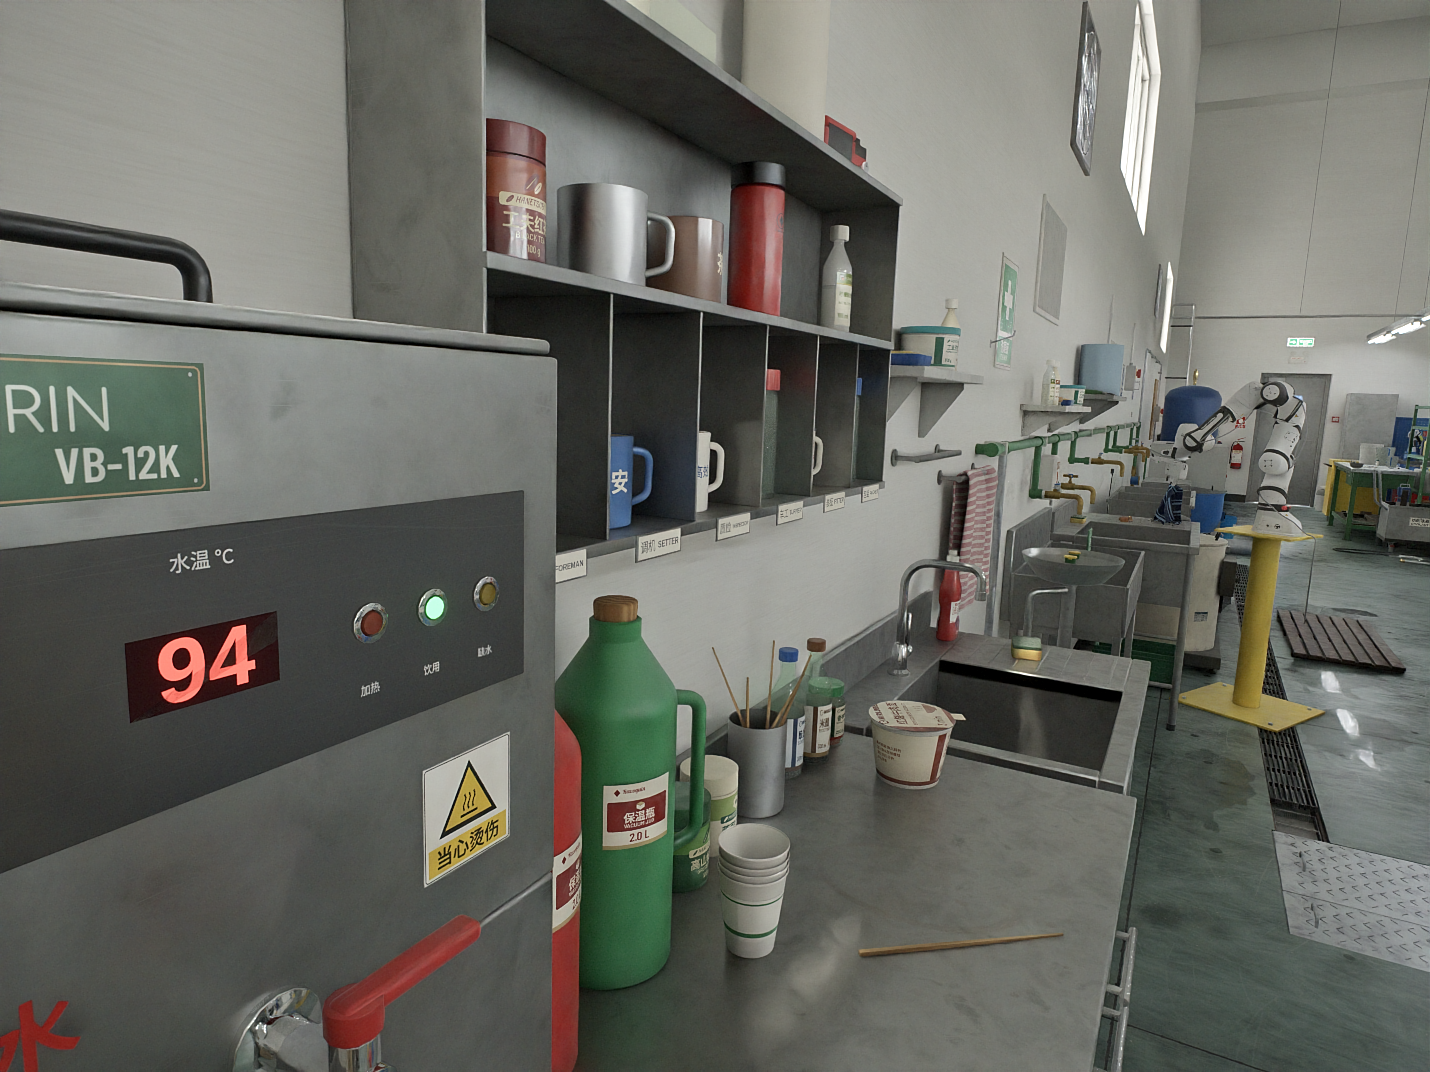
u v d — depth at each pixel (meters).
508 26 0.744
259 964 0.350
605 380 0.753
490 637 0.445
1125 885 2.651
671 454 0.910
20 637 0.264
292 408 0.338
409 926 0.419
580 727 0.818
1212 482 8.772
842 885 1.056
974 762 1.432
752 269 1.063
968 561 2.321
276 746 0.344
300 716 0.352
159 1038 0.317
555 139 0.854
